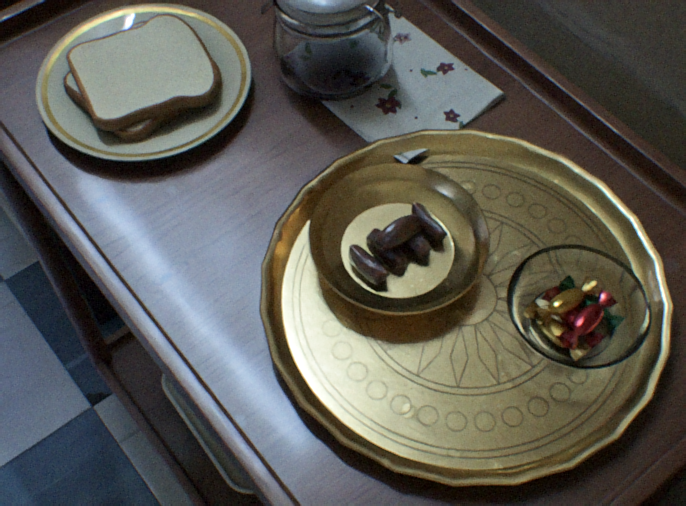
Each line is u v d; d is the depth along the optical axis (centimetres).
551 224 72.8
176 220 73.3
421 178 72.7
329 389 64.9
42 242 104.6
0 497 134.7
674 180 73.3
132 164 76.4
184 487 120.6
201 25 83.5
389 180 73.0
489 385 65.1
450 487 61.4
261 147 77.4
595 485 61.5
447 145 76.4
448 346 66.8
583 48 83.8
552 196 74.4
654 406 64.6
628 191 75.1
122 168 76.1
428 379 65.4
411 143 76.0
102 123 74.5
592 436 62.5
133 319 65.8
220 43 82.3
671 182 73.7
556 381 65.3
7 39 84.1
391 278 69.2
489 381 65.3
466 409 64.1
